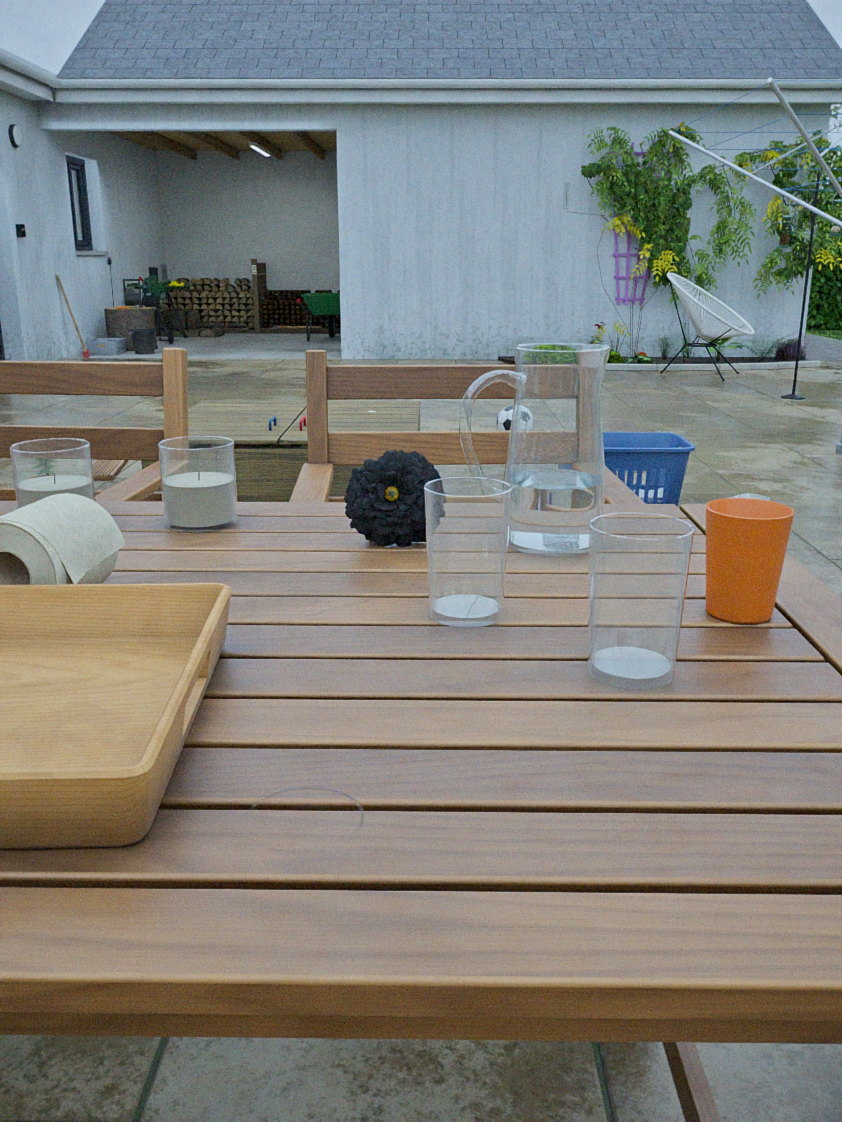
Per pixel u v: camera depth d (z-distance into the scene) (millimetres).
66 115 9545
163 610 766
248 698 693
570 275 9940
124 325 10937
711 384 8233
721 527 805
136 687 686
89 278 10992
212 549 1036
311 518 1152
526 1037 499
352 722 649
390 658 760
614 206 9705
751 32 9862
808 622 828
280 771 587
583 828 529
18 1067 1294
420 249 9881
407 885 487
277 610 853
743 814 543
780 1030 496
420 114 9504
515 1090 1260
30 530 788
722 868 495
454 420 6400
